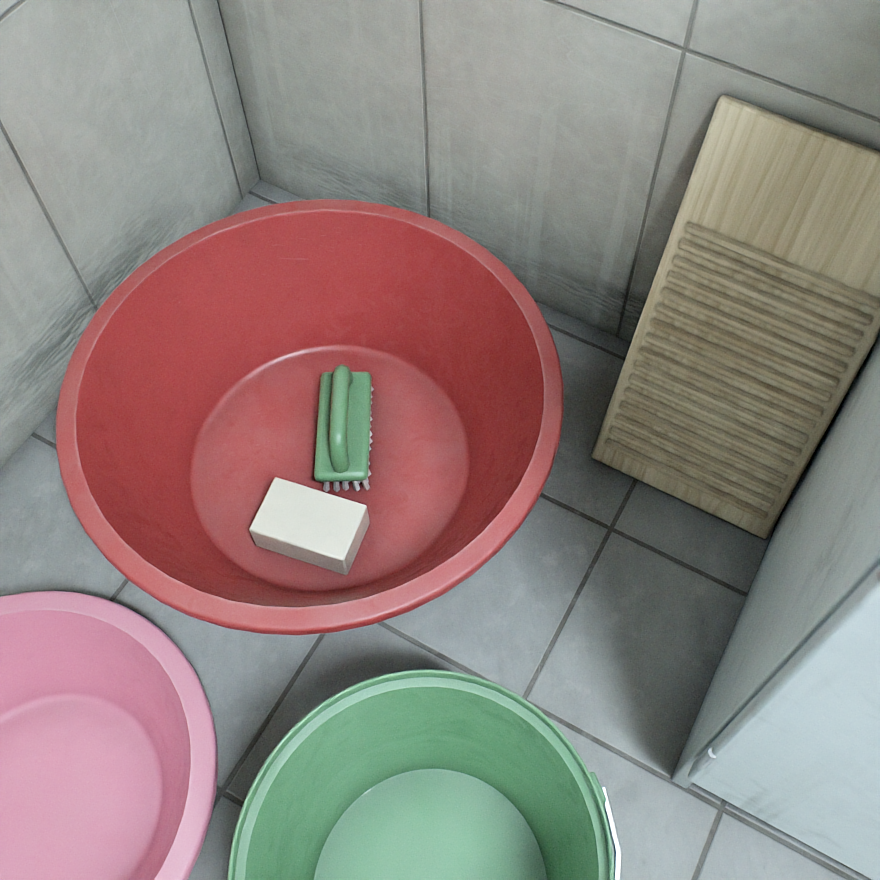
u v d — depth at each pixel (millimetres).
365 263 1057
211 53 1056
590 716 916
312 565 982
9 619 853
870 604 444
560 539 1006
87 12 876
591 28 826
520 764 773
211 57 1059
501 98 937
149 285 980
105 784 872
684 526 1017
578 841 710
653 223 967
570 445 1063
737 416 946
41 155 898
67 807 861
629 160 919
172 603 807
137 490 928
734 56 780
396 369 1104
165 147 1053
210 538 991
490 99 945
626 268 1038
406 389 1091
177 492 992
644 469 1027
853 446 705
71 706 906
